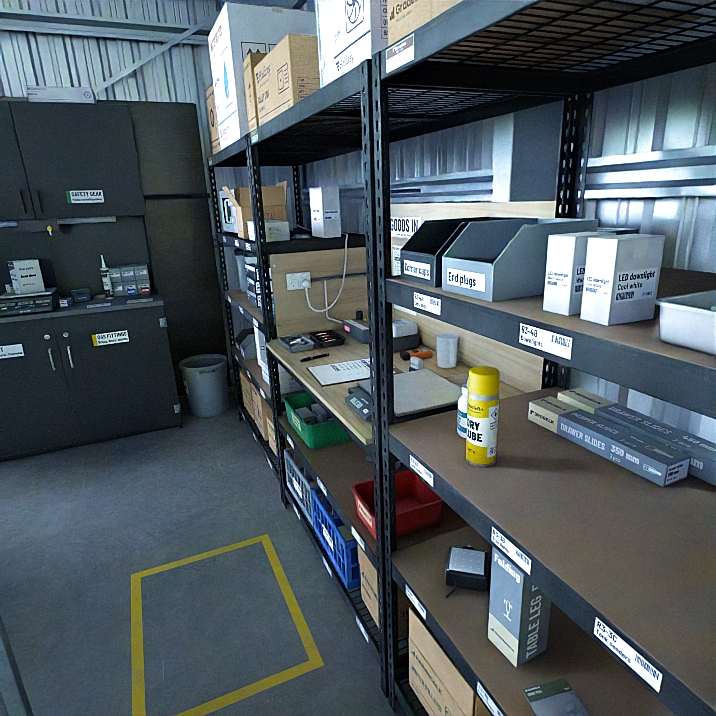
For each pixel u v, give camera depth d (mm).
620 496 960
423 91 1400
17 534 2511
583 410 1223
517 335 763
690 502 934
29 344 3083
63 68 3381
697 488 976
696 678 600
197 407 3773
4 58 3243
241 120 2312
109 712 1604
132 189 3304
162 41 3510
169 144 3632
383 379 1257
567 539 848
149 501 2746
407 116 1723
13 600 2084
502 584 1052
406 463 1197
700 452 1009
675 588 736
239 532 2456
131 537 2452
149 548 2367
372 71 1038
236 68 2247
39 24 3265
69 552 2363
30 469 3140
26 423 3194
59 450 3373
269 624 1913
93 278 3604
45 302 3099
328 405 1611
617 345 602
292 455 2711
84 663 1781
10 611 2027
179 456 3226
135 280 3556
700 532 852
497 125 1616
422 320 2165
